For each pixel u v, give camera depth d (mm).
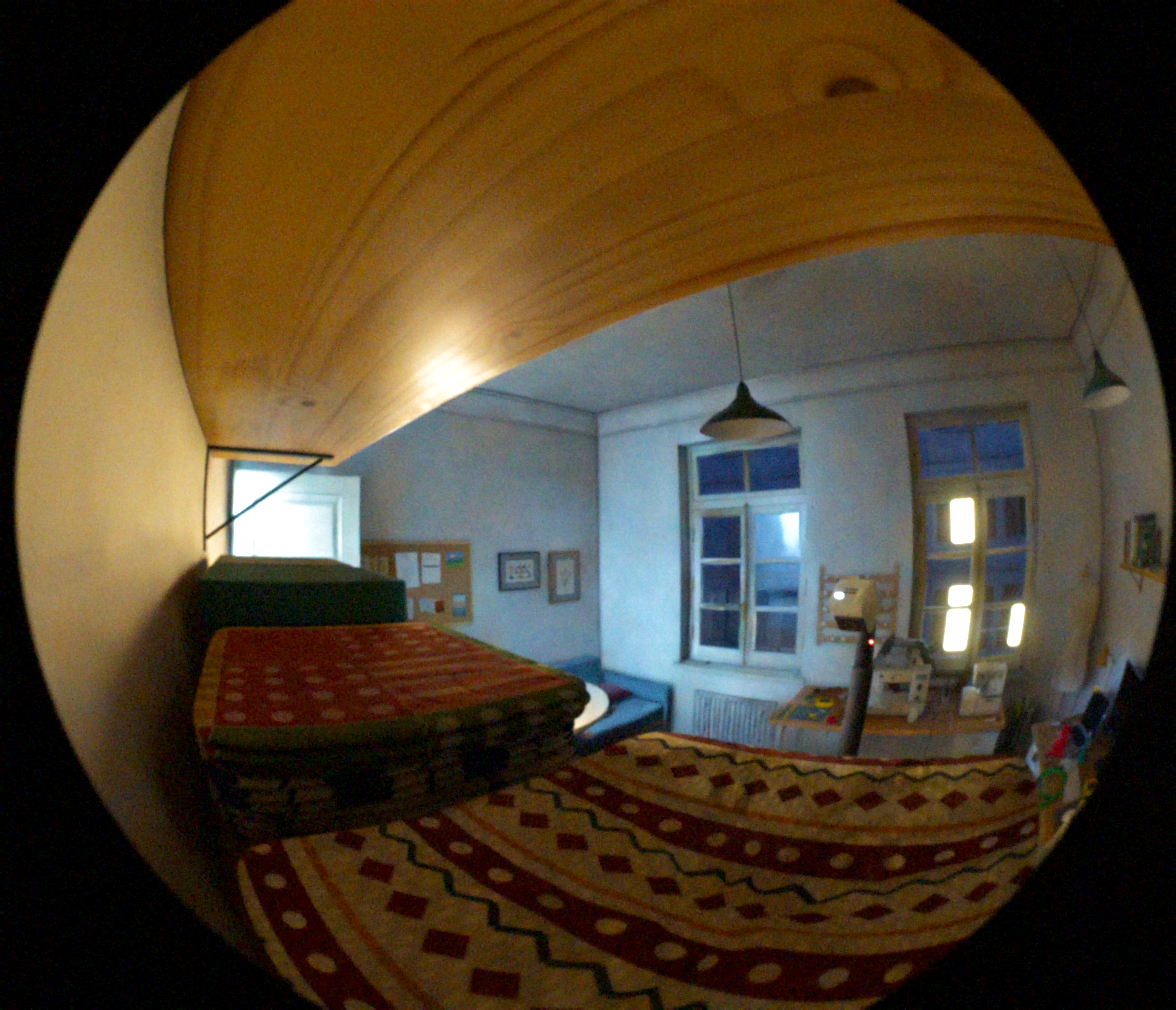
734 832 100
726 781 135
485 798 127
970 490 2113
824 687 2592
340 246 146
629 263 188
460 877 79
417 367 309
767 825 100
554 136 104
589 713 1782
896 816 80
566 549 4004
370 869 71
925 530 2364
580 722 1681
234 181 76
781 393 3027
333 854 72
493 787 180
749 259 177
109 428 79
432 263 176
